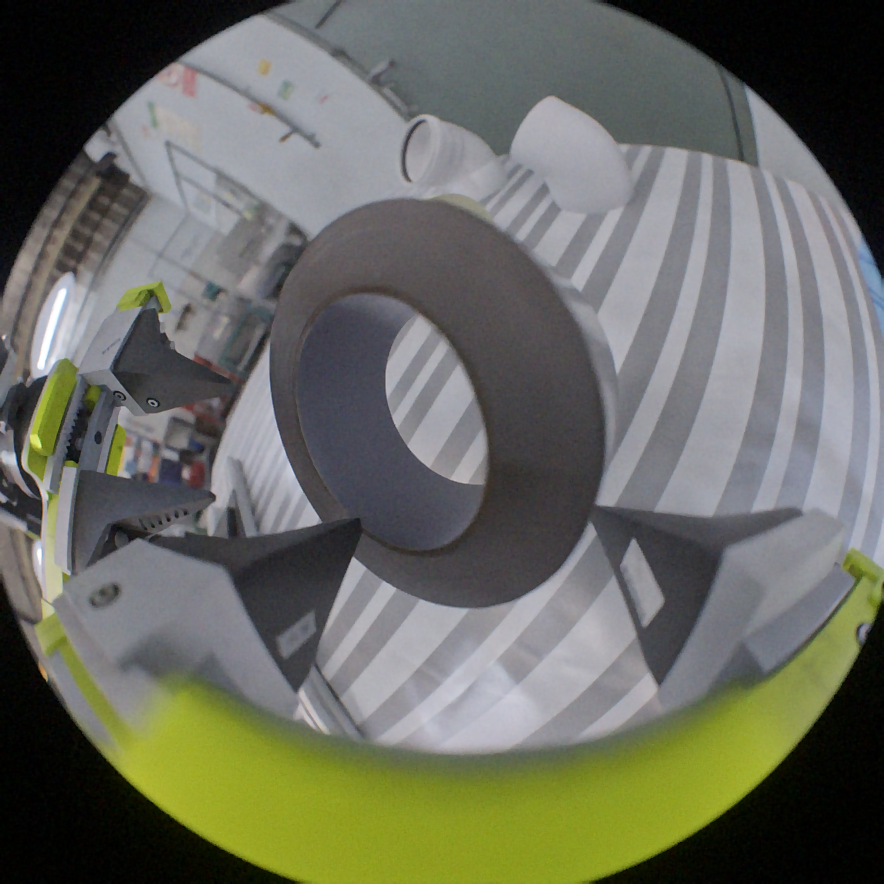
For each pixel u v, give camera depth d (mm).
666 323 151
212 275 2852
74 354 1570
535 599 150
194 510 78
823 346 68
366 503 110
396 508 112
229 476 437
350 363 114
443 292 54
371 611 210
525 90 299
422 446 236
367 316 96
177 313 2667
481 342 53
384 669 184
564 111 130
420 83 355
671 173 165
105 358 62
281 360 98
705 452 120
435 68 293
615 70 144
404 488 123
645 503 133
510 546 65
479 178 297
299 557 60
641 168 190
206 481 2814
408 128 253
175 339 2859
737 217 116
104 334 65
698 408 128
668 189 166
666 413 139
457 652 161
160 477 2121
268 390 520
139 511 59
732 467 107
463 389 231
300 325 85
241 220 1602
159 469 2183
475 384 57
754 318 109
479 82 315
